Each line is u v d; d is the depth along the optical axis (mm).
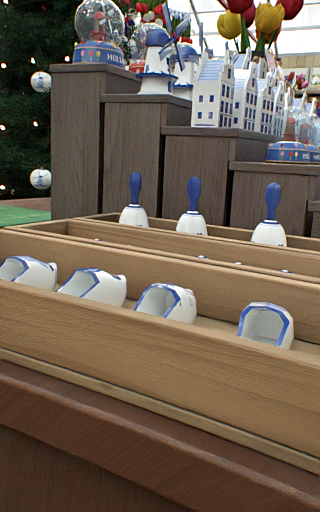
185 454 182
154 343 199
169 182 550
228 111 546
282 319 231
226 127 508
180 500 186
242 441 184
